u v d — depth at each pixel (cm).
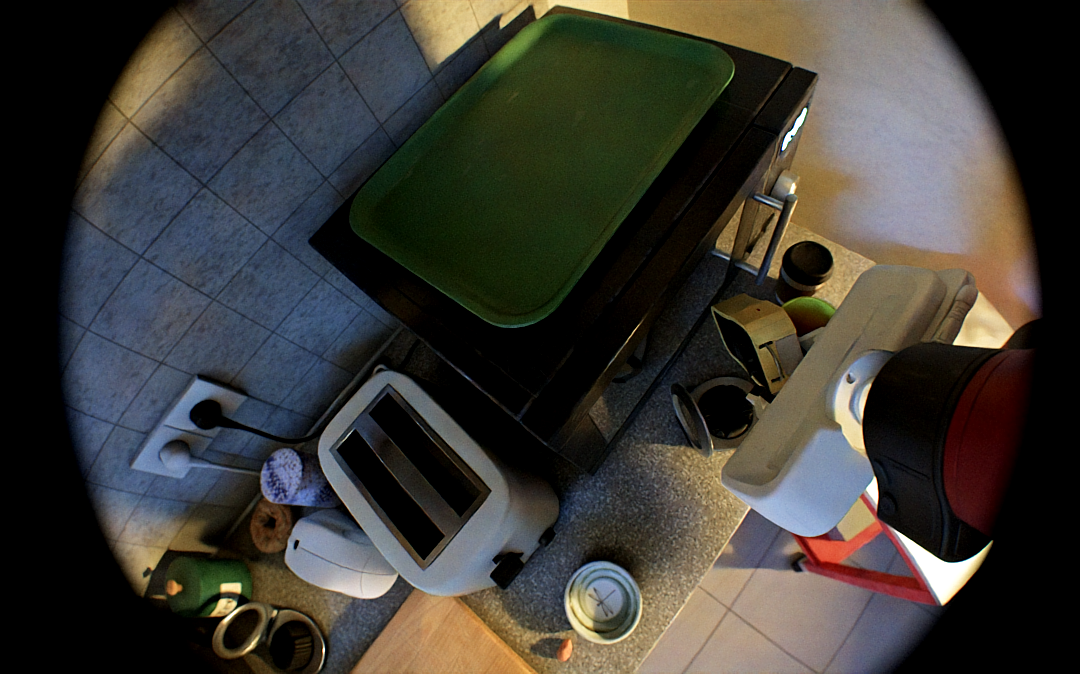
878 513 21.3
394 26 48.2
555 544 56.4
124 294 39.5
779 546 123.4
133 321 41.5
